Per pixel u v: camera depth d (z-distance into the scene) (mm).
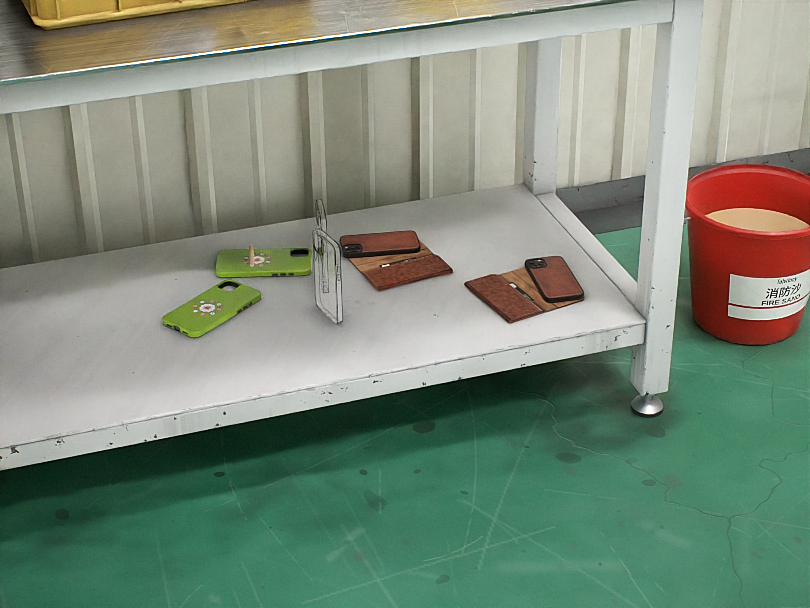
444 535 2467
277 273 2761
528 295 2693
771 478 2583
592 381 2829
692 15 2363
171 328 2619
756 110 3424
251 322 2635
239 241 2874
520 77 3188
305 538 2464
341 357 2542
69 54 2106
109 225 3061
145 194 3049
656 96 2452
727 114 3385
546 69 2906
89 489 2575
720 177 2990
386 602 2337
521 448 2659
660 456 2637
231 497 2553
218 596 2352
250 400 2453
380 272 2756
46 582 2382
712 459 2628
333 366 2520
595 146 3335
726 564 2402
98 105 2934
